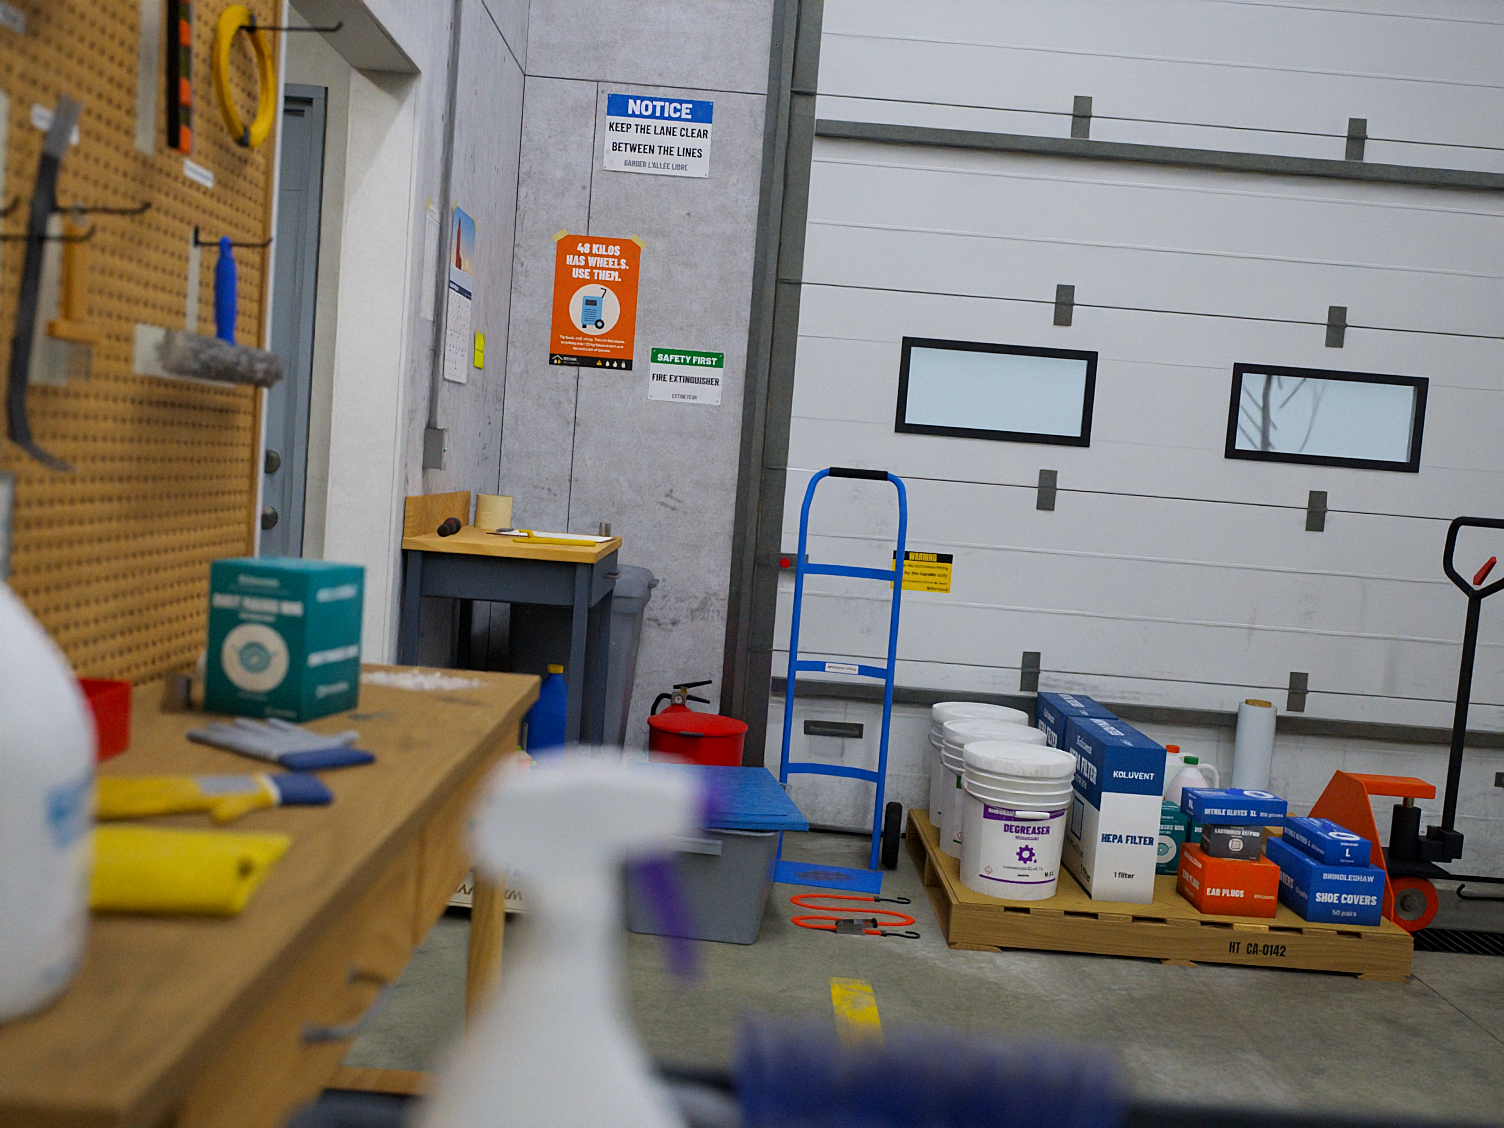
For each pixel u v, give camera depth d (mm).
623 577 4237
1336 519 4670
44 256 1467
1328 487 4663
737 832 3521
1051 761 3781
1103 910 3689
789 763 4320
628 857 3581
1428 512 4670
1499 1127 823
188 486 2020
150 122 1804
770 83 4611
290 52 3335
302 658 1715
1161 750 3746
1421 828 4746
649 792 487
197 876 1022
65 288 1564
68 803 838
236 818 1274
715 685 4759
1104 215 4596
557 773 485
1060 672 4710
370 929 1293
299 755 1498
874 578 4278
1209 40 4558
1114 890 3771
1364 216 4600
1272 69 4566
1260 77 4567
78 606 1710
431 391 3625
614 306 4665
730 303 4667
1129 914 3676
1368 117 4578
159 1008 861
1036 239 4598
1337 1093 2950
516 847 481
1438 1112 2894
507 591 3458
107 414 1748
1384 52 4564
